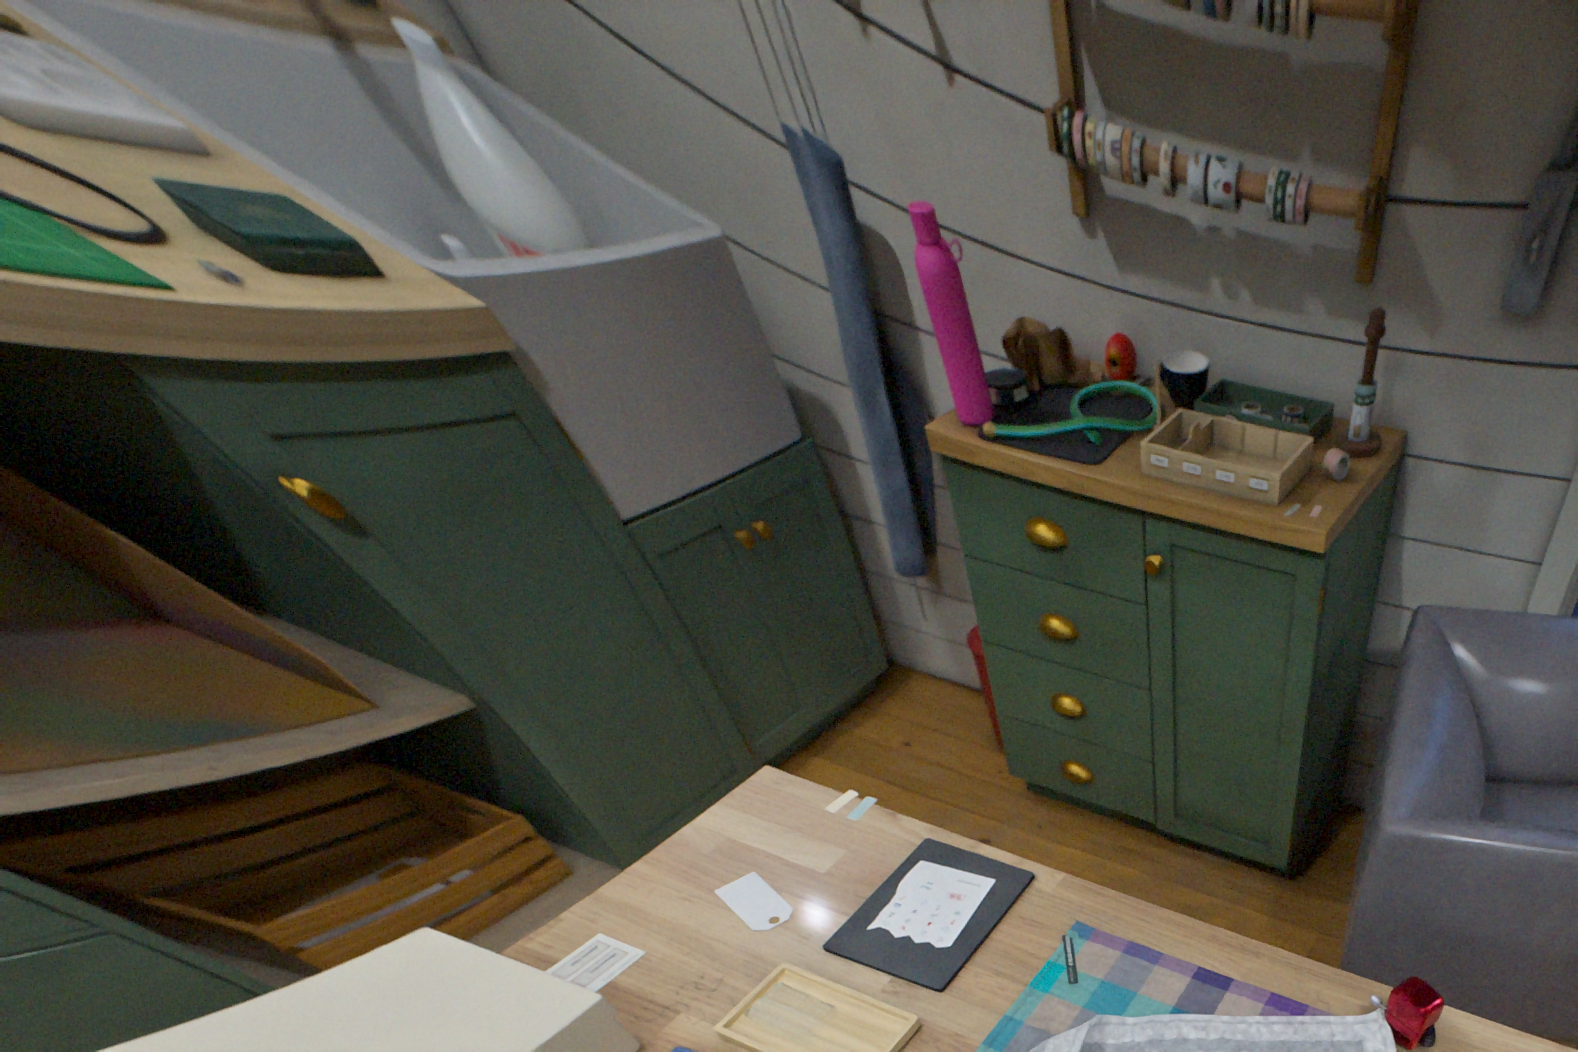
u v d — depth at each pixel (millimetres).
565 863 2092
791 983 907
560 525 1831
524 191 1983
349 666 1821
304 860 2028
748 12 1945
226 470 1593
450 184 2107
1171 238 1767
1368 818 1516
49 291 1472
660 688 2056
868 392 2105
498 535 1766
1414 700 1517
